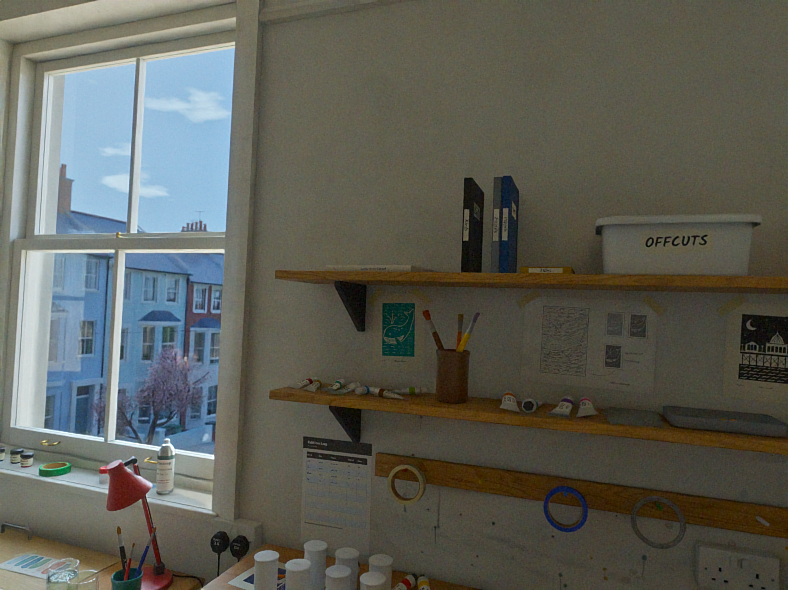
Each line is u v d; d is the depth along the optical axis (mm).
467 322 1353
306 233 1522
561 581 1251
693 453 1171
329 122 1512
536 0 1330
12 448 2059
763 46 1160
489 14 1369
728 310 1158
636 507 1187
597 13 1279
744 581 1094
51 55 2127
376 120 1463
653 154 1224
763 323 1136
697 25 1205
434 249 1391
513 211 1203
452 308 1368
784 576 1106
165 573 1535
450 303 1371
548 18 1318
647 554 1193
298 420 1504
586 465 1244
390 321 1422
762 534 1105
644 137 1232
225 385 1572
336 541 1448
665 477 1188
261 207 1576
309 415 1493
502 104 1347
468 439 1340
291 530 1497
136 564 1621
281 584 1270
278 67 1578
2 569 1560
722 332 1163
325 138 1514
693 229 1037
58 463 1906
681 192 1202
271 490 1524
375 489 1418
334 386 1354
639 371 1213
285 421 1518
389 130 1449
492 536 1309
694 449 1171
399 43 1450
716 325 1167
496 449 1315
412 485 1384
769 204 1143
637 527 1159
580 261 1268
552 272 1115
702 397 1170
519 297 1312
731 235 1016
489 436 1322
